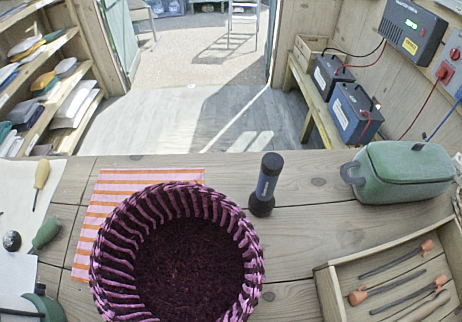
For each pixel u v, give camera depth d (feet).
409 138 3.099
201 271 1.060
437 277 0.852
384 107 3.766
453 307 0.712
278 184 1.447
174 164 1.559
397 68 3.228
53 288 0.916
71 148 4.884
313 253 1.133
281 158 0.956
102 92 6.445
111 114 6.380
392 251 1.059
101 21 4.987
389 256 1.042
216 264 1.089
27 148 3.331
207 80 7.492
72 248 1.109
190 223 1.249
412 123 2.865
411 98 2.973
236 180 1.472
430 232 1.096
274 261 1.116
